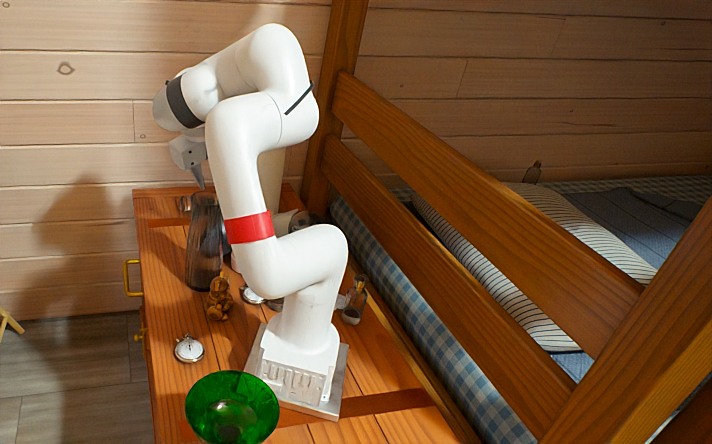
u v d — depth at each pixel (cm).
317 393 80.2
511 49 146.2
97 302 168.7
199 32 125.8
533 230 71.7
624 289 59.2
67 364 152.9
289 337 81.0
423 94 148.8
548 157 172.7
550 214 120.0
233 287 108.4
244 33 128.2
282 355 80.1
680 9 150.1
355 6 121.3
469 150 164.1
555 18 143.4
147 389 147.1
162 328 96.7
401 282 119.4
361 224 138.3
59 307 166.6
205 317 100.1
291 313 78.5
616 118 169.0
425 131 96.7
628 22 149.0
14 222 145.4
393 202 108.6
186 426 79.0
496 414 90.6
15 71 122.3
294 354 80.5
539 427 73.1
